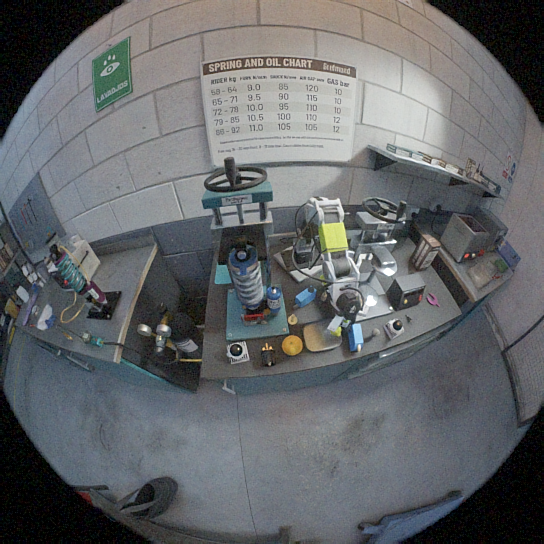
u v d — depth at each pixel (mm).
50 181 397
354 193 809
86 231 693
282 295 723
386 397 988
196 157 610
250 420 963
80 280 439
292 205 829
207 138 566
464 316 868
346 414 953
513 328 746
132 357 530
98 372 946
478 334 1123
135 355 552
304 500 497
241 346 547
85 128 344
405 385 1019
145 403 946
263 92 460
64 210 551
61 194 484
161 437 777
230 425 929
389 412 899
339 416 950
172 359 845
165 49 251
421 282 625
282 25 258
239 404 1044
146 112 422
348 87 446
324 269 498
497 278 584
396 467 553
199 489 520
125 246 808
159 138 518
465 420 583
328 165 706
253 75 408
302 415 983
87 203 590
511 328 780
